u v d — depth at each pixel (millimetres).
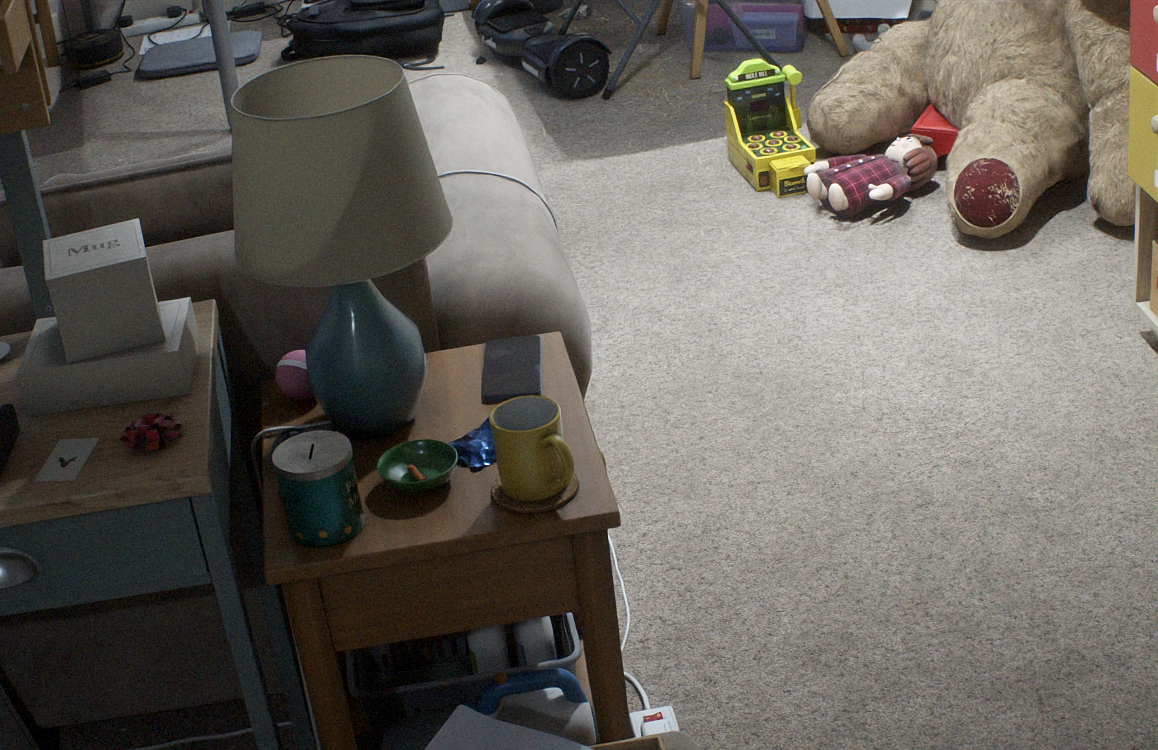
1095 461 3110
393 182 2013
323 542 2013
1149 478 3045
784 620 2822
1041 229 3925
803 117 4621
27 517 1916
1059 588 2809
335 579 2031
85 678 2609
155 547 1982
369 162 1989
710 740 2594
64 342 2044
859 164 4065
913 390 3386
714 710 2652
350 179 1985
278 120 1959
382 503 2084
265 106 2125
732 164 4398
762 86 4308
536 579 2073
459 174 2789
